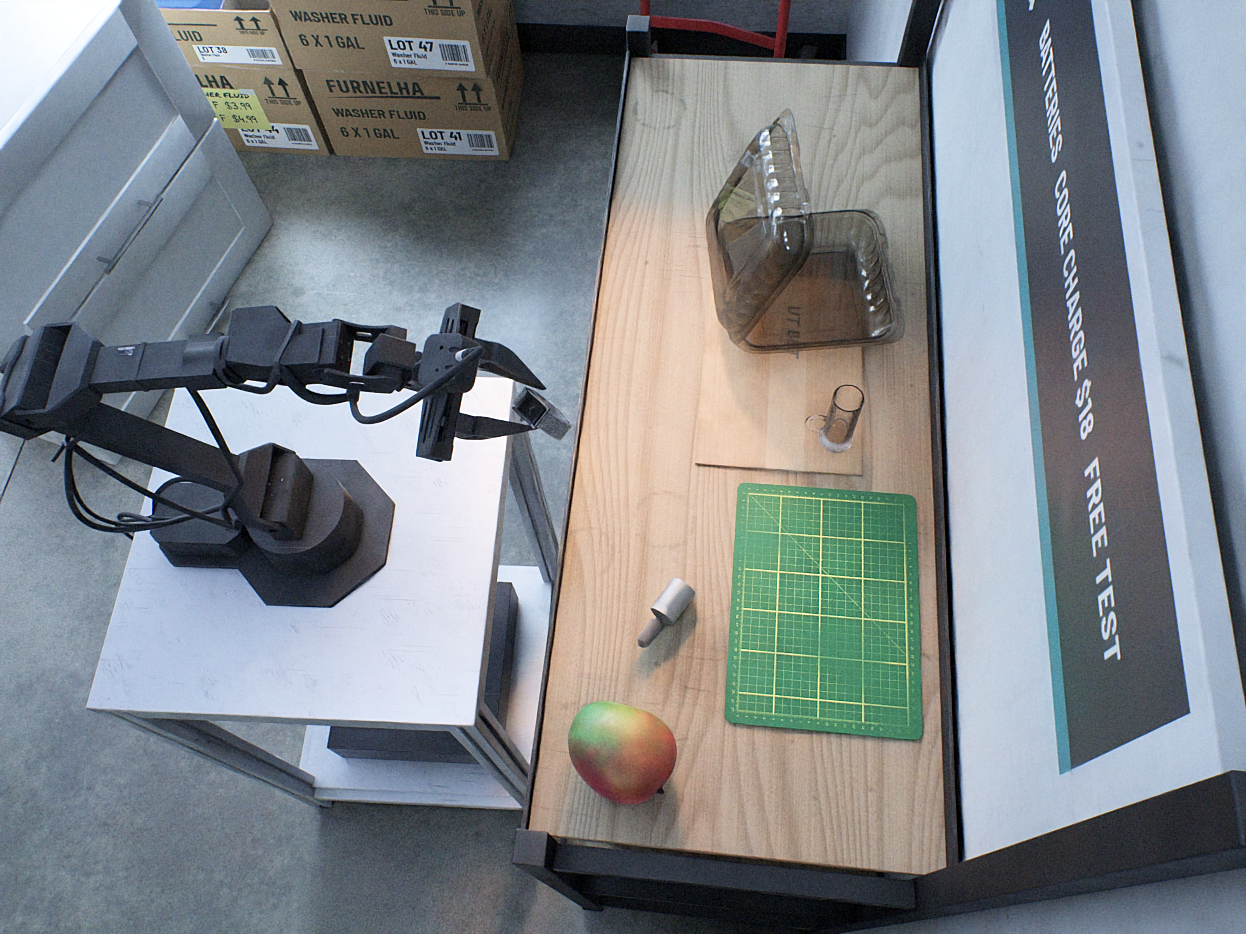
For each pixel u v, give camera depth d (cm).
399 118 267.3
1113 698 63.0
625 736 107.7
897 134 153.1
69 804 208.7
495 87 256.1
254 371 94.5
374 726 126.9
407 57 247.3
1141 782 58.5
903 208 147.0
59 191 202.3
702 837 110.9
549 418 101.1
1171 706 55.4
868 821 110.9
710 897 147.7
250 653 127.3
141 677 126.6
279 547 124.5
